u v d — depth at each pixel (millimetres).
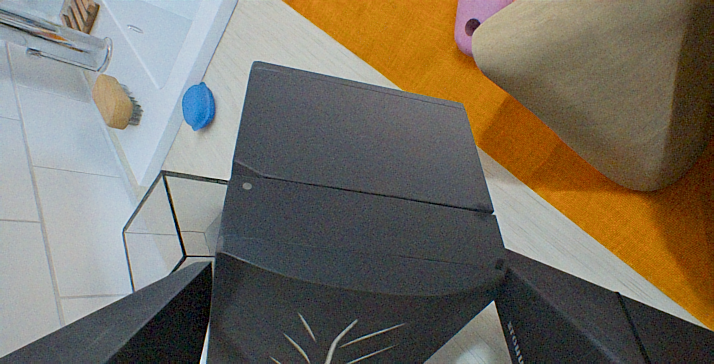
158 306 102
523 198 234
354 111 140
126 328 91
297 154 122
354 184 121
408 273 107
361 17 331
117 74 606
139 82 551
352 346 126
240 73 432
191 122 445
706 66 152
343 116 137
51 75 707
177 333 109
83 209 491
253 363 140
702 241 182
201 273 127
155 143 497
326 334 119
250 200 108
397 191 123
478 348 238
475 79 261
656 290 191
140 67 556
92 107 690
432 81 281
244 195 109
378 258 108
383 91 150
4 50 694
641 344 75
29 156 518
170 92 490
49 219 452
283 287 102
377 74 314
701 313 179
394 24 309
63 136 586
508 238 236
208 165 447
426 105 152
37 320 356
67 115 634
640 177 183
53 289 387
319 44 360
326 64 351
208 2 461
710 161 184
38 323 355
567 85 149
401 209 119
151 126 510
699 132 172
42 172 506
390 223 116
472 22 249
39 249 415
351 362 137
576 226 215
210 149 448
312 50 365
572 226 216
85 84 738
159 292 111
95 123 656
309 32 371
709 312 178
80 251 439
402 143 136
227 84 445
